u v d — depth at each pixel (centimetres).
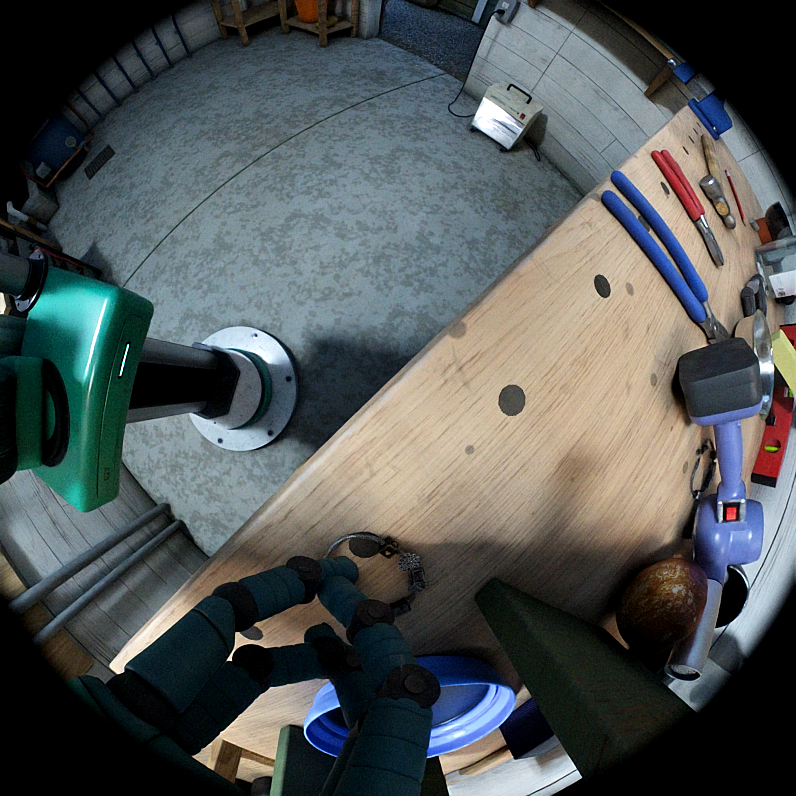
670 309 17.3
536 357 15.3
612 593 17.5
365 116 99.5
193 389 70.5
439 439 14.6
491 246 108.9
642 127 59.0
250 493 98.5
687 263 16.3
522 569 15.7
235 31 80.9
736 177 24.4
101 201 80.7
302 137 96.1
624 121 63.2
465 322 14.7
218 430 92.1
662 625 10.6
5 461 10.0
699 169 20.0
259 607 7.2
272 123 93.4
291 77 92.3
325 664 8.1
